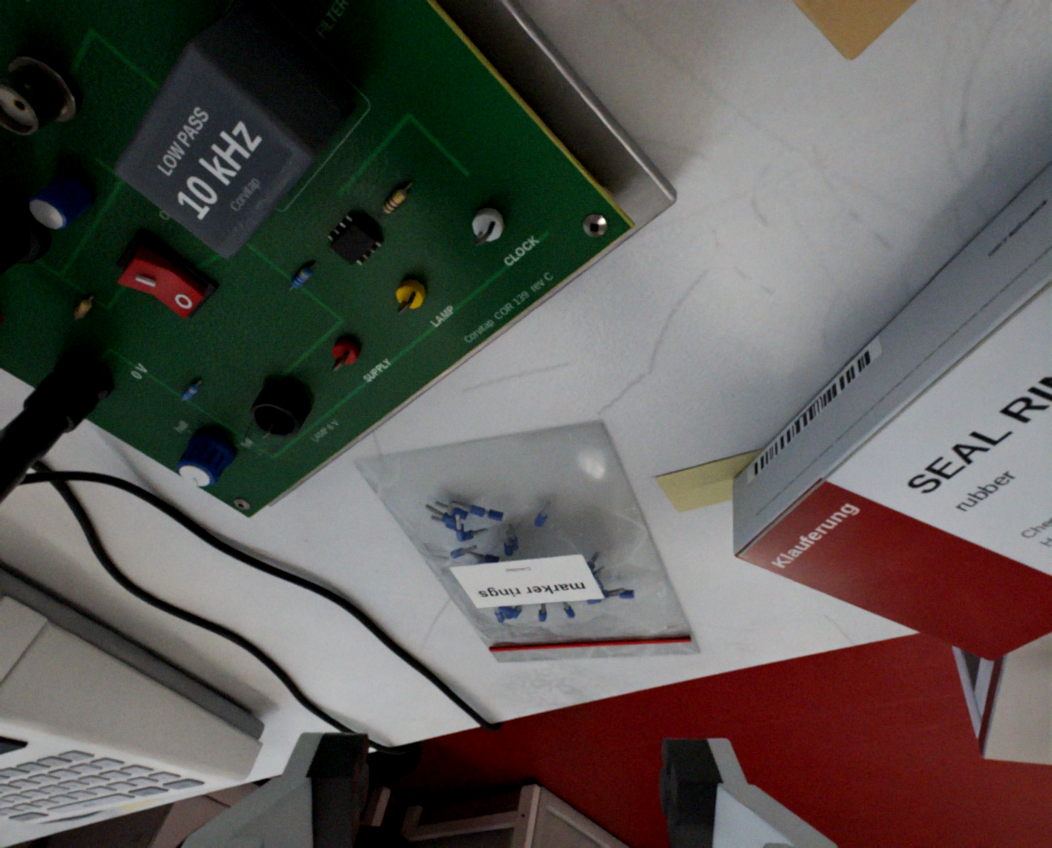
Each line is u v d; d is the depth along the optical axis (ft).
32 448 0.679
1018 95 0.518
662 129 0.565
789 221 0.597
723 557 0.890
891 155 0.553
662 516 0.859
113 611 1.229
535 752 8.281
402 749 1.428
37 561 1.155
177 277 0.632
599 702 7.288
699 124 0.559
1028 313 0.511
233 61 0.445
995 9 0.489
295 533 1.002
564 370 0.736
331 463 0.891
